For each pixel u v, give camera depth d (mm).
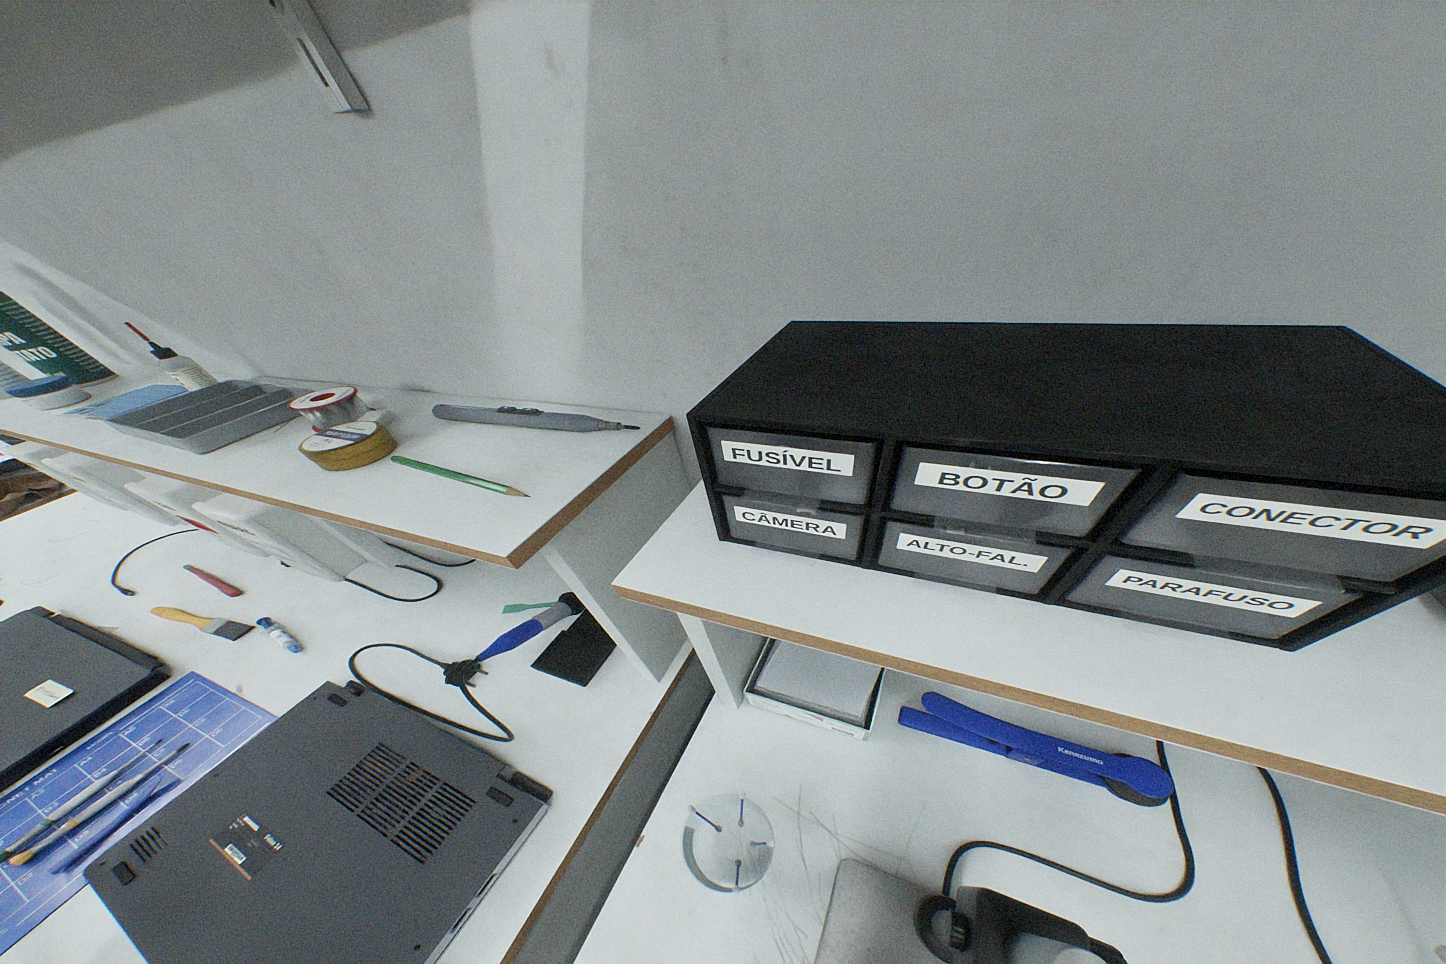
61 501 1016
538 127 246
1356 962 299
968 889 231
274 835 407
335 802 424
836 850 374
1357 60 146
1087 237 203
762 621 205
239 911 365
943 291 240
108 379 658
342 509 316
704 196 244
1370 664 163
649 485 385
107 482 495
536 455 351
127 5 272
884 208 221
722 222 251
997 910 210
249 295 465
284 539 387
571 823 409
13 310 579
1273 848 348
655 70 210
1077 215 199
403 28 231
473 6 214
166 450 432
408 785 437
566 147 249
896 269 240
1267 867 340
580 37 210
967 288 235
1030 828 373
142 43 288
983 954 200
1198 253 195
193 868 392
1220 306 206
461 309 375
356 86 262
